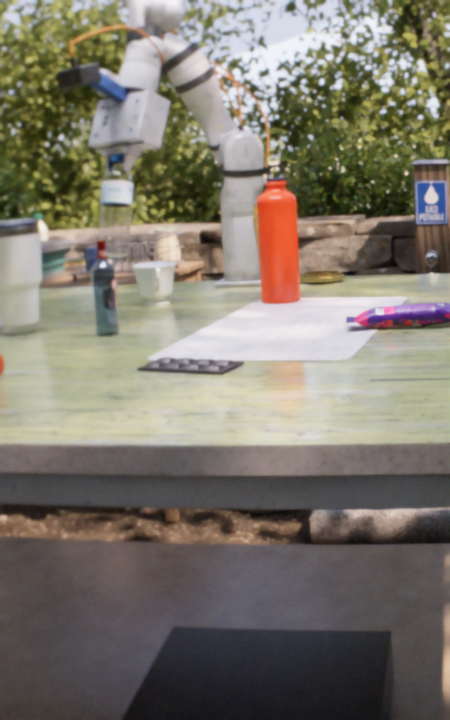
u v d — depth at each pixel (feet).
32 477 2.773
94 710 4.635
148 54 4.846
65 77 4.487
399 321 4.543
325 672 4.572
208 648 4.791
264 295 5.495
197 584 6.322
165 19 4.928
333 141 14.344
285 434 2.817
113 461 2.724
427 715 4.714
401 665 5.249
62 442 2.738
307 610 5.957
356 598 6.136
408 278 6.553
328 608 5.988
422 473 2.727
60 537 8.941
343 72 21.604
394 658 5.331
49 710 4.587
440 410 3.059
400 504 2.782
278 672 4.563
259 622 5.778
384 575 6.497
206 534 9.121
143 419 3.002
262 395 3.306
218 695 4.318
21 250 4.618
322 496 2.778
